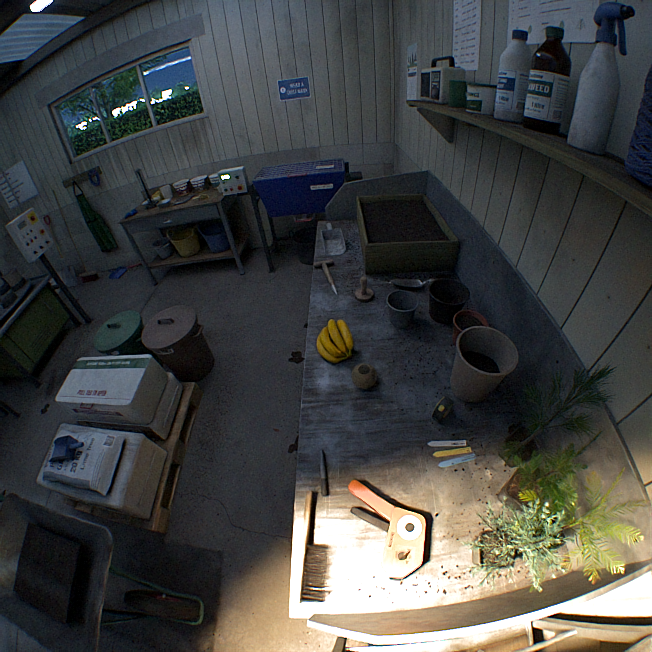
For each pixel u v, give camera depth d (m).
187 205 2.446
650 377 0.371
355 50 1.967
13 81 1.458
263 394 1.957
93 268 3.541
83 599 0.728
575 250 0.570
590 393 0.489
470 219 1.135
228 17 1.681
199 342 1.932
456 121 1.126
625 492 0.381
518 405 0.842
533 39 0.486
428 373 0.971
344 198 1.771
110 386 1.366
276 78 2.133
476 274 1.139
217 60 1.958
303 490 0.727
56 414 1.866
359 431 0.843
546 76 0.387
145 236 3.254
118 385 1.370
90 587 0.732
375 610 0.500
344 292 1.321
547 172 0.620
